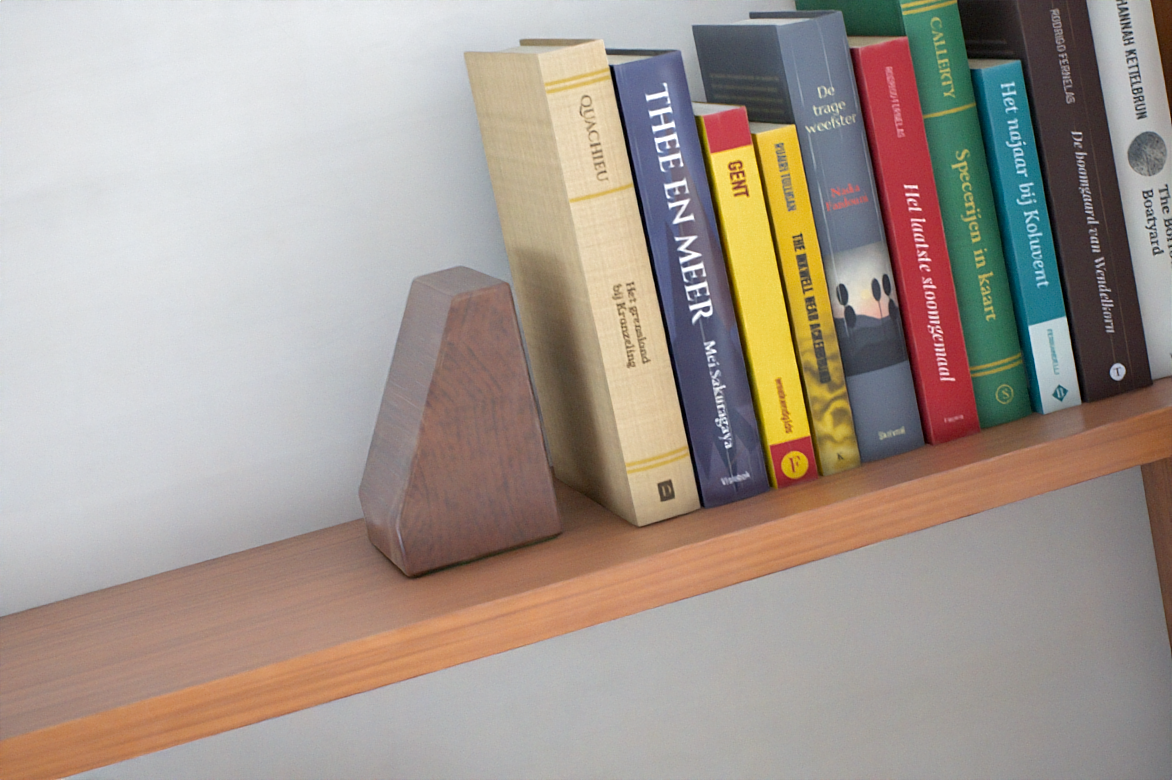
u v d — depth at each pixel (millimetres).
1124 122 1367
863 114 1333
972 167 1348
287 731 1485
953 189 1346
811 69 1315
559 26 1473
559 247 1329
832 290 1337
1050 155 1352
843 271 1335
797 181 1318
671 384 1319
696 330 1314
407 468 1312
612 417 1318
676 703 1549
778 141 1313
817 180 1326
